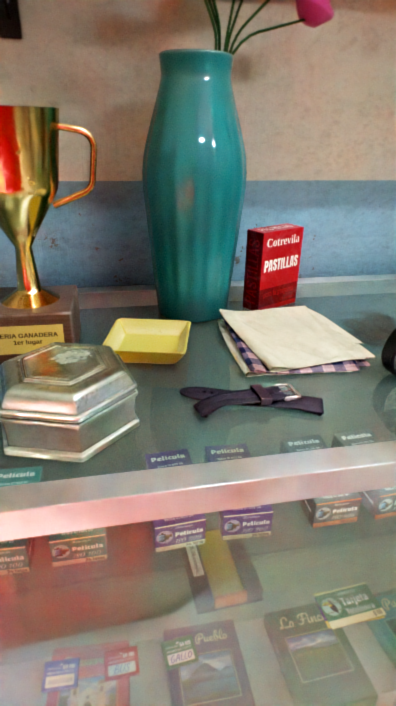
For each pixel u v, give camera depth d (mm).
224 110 492
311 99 655
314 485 344
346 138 687
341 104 666
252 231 591
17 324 460
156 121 502
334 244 756
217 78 482
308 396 425
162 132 496
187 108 482
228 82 495
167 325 542
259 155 673
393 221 759
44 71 579
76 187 643
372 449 364
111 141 628
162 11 578
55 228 660
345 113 672
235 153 510
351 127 682
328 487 348
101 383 350
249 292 624
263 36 610
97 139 623
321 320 575
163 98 493
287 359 479
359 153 700
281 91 643
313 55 631
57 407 331
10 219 436
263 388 420
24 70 574
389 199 741
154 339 530
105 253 688
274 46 618
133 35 582
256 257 597
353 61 645
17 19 549
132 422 382
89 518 315
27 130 395
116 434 367
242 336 513
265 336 521
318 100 657
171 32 589
